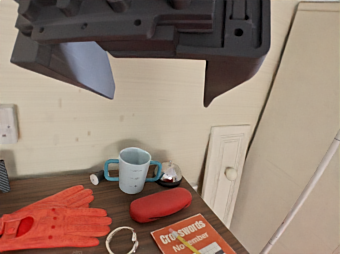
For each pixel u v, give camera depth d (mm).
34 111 431
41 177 506
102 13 64
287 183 716
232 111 740
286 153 720
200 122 687
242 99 737
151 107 573
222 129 726
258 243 828
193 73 588
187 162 746
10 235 314
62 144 497
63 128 481
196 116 667
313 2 591
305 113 652
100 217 407
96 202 449
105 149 563
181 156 717
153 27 60
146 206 420
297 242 674
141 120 577
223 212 859
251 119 818
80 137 512
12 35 349
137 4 61
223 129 729
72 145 511
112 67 473
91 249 342
